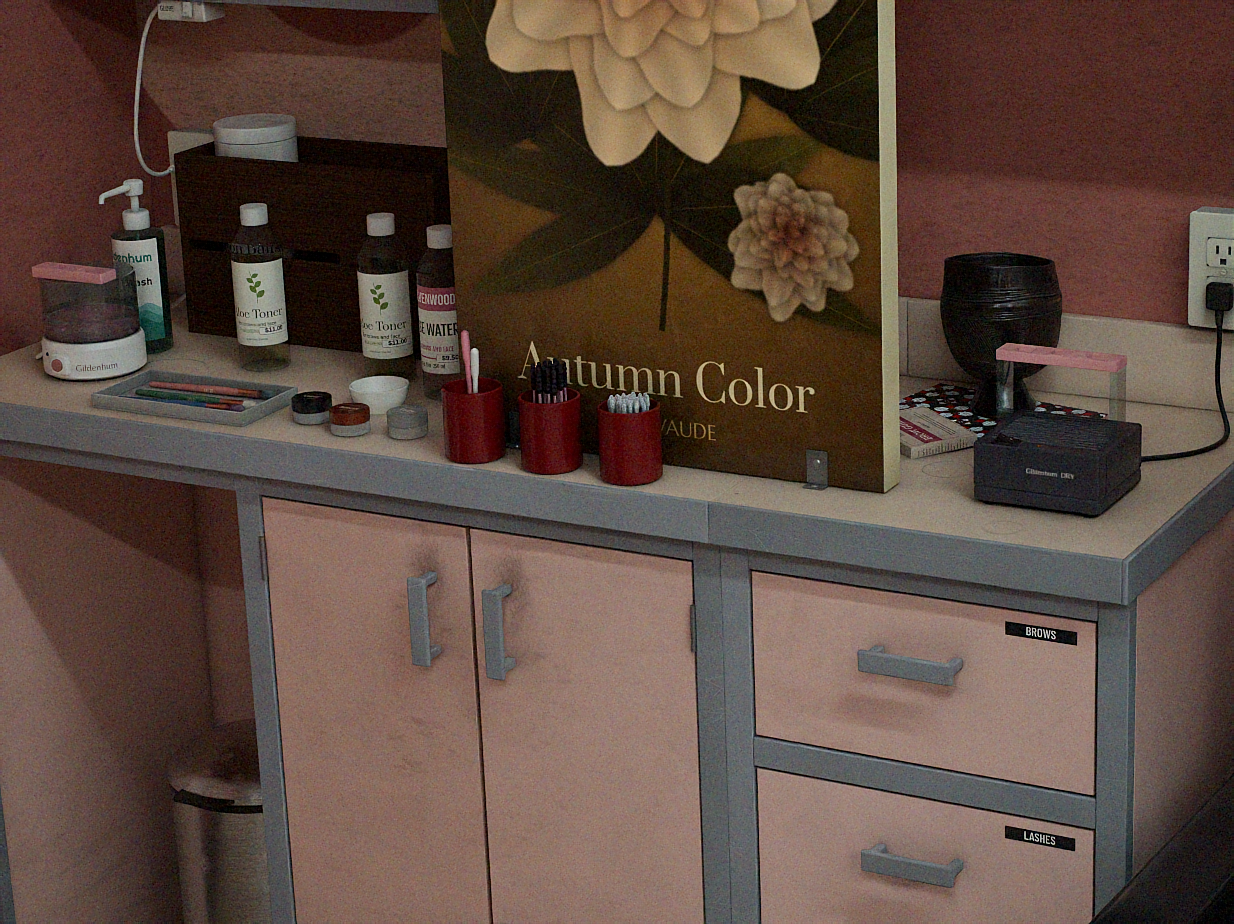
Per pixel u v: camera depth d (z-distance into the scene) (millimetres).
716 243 2788
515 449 2961
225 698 3778
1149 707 2691
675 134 2776
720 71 2733
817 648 2788
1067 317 3041
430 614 3012
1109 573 2584
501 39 2843
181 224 3414
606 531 2869
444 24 2871
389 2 3164
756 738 2851
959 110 3054
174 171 3504
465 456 2914
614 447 2820
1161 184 2966
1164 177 2962
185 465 3089
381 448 2982
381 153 3396
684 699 2883
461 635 2999
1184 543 2705
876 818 2810
